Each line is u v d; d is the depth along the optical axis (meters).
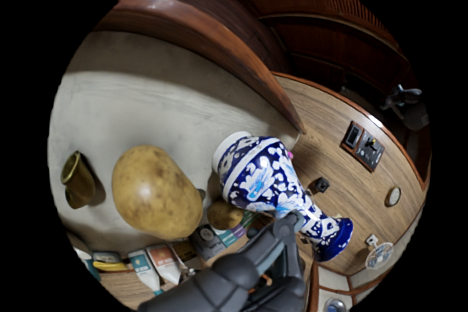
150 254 0.134
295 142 0.478
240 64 0.066
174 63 0.058
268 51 0.985
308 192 0.286
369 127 0.252
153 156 0.057
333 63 0.738
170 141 0.097
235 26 0.580
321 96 0.399
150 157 0.055
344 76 0.764
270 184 0.105
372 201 0.218
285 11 0.346
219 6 0.350
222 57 0.062
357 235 0.226
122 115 0.050
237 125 0.152
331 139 0.386
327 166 0.398
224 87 0.104
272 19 0.553
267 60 1.074
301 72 1.413
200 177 0.160
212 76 0.087
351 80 0.966
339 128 0.358
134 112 0.057
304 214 0.096
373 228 0.165
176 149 0.107
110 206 0.061
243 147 0.121
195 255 0.220
